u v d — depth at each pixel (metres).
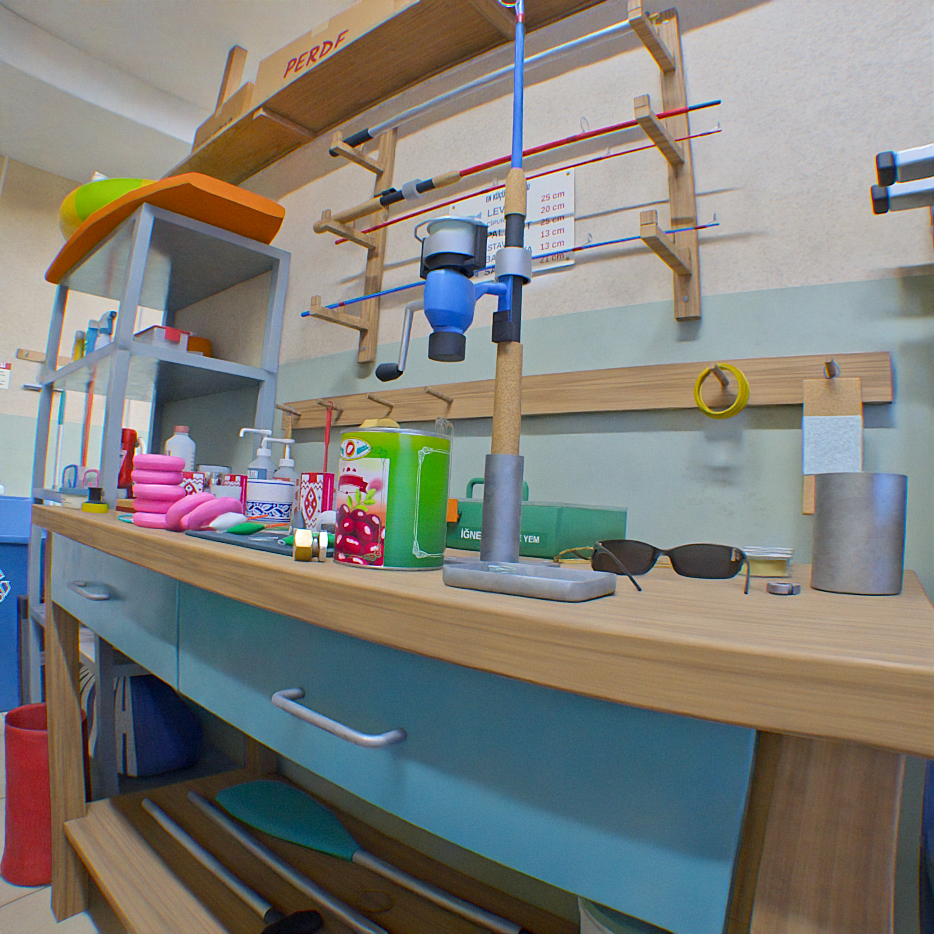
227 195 1.309
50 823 1.112
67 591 0.954
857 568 0.436
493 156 1.192
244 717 0.554
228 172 1.833
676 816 0.291
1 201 2.899
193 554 0.585
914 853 0.636
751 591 0.463
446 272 0.534
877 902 0.229
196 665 0.621
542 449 1.069
